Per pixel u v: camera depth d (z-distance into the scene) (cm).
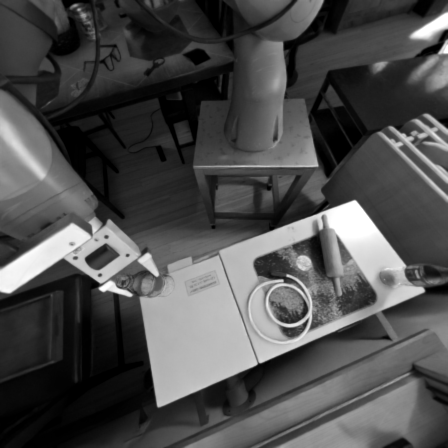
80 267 24.7
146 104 183.1
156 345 44.4
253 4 31.3
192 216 131.0
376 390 42.3
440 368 39.3
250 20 34.4
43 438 84.1
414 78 110.2
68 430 82.1
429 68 113.1
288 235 53.5
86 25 80.8
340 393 42.5
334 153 126.1
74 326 65.7
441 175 50.2
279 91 50.2
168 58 77.8
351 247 51.1
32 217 18.3
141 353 99.8
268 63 46.7
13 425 52.5
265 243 52.9
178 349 43.8
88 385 62.5
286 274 48.3
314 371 58.3
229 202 133.8
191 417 59.4
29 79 18.8
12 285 15.8
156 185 143.4
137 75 74.1
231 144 66.2
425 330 47.2
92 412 91.1
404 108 100.8
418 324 61.8
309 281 48.1
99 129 138.3
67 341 63.6
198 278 50.0
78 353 63.0
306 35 146.1
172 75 72.8
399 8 216.0
